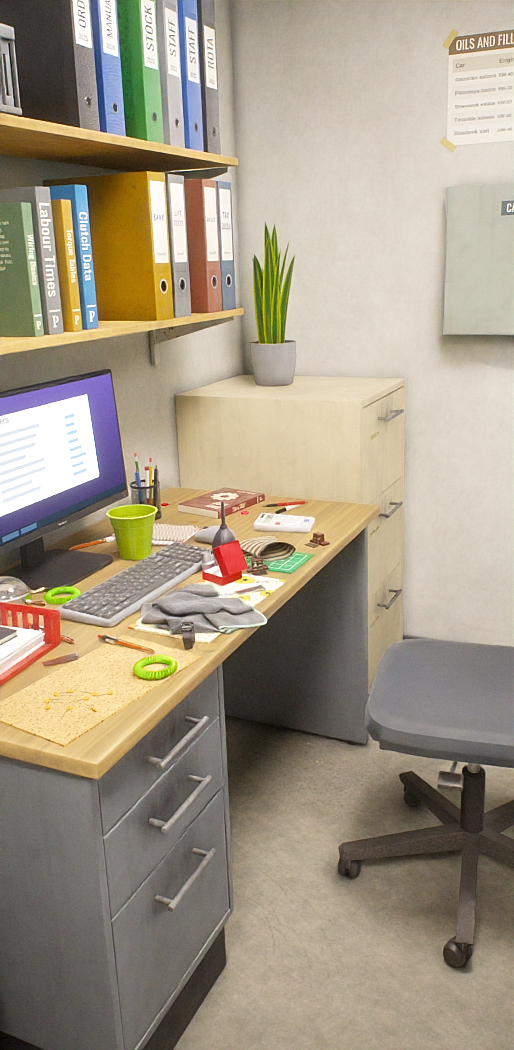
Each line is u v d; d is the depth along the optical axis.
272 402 2.516
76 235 1.723
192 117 2.063
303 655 2.563
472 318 2.613
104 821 1.291
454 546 2.929
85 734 1.279
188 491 2.597
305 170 2.808
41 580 1.874
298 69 2.734
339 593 2.458
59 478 1.900
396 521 2.863
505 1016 1.649
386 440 2.675
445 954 1.771
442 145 2.615
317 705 2.588
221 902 1.702
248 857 2.115
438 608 3.013
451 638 3.022
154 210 1.919
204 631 1.590
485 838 1.975
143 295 1.964
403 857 2.096
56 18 1.639
